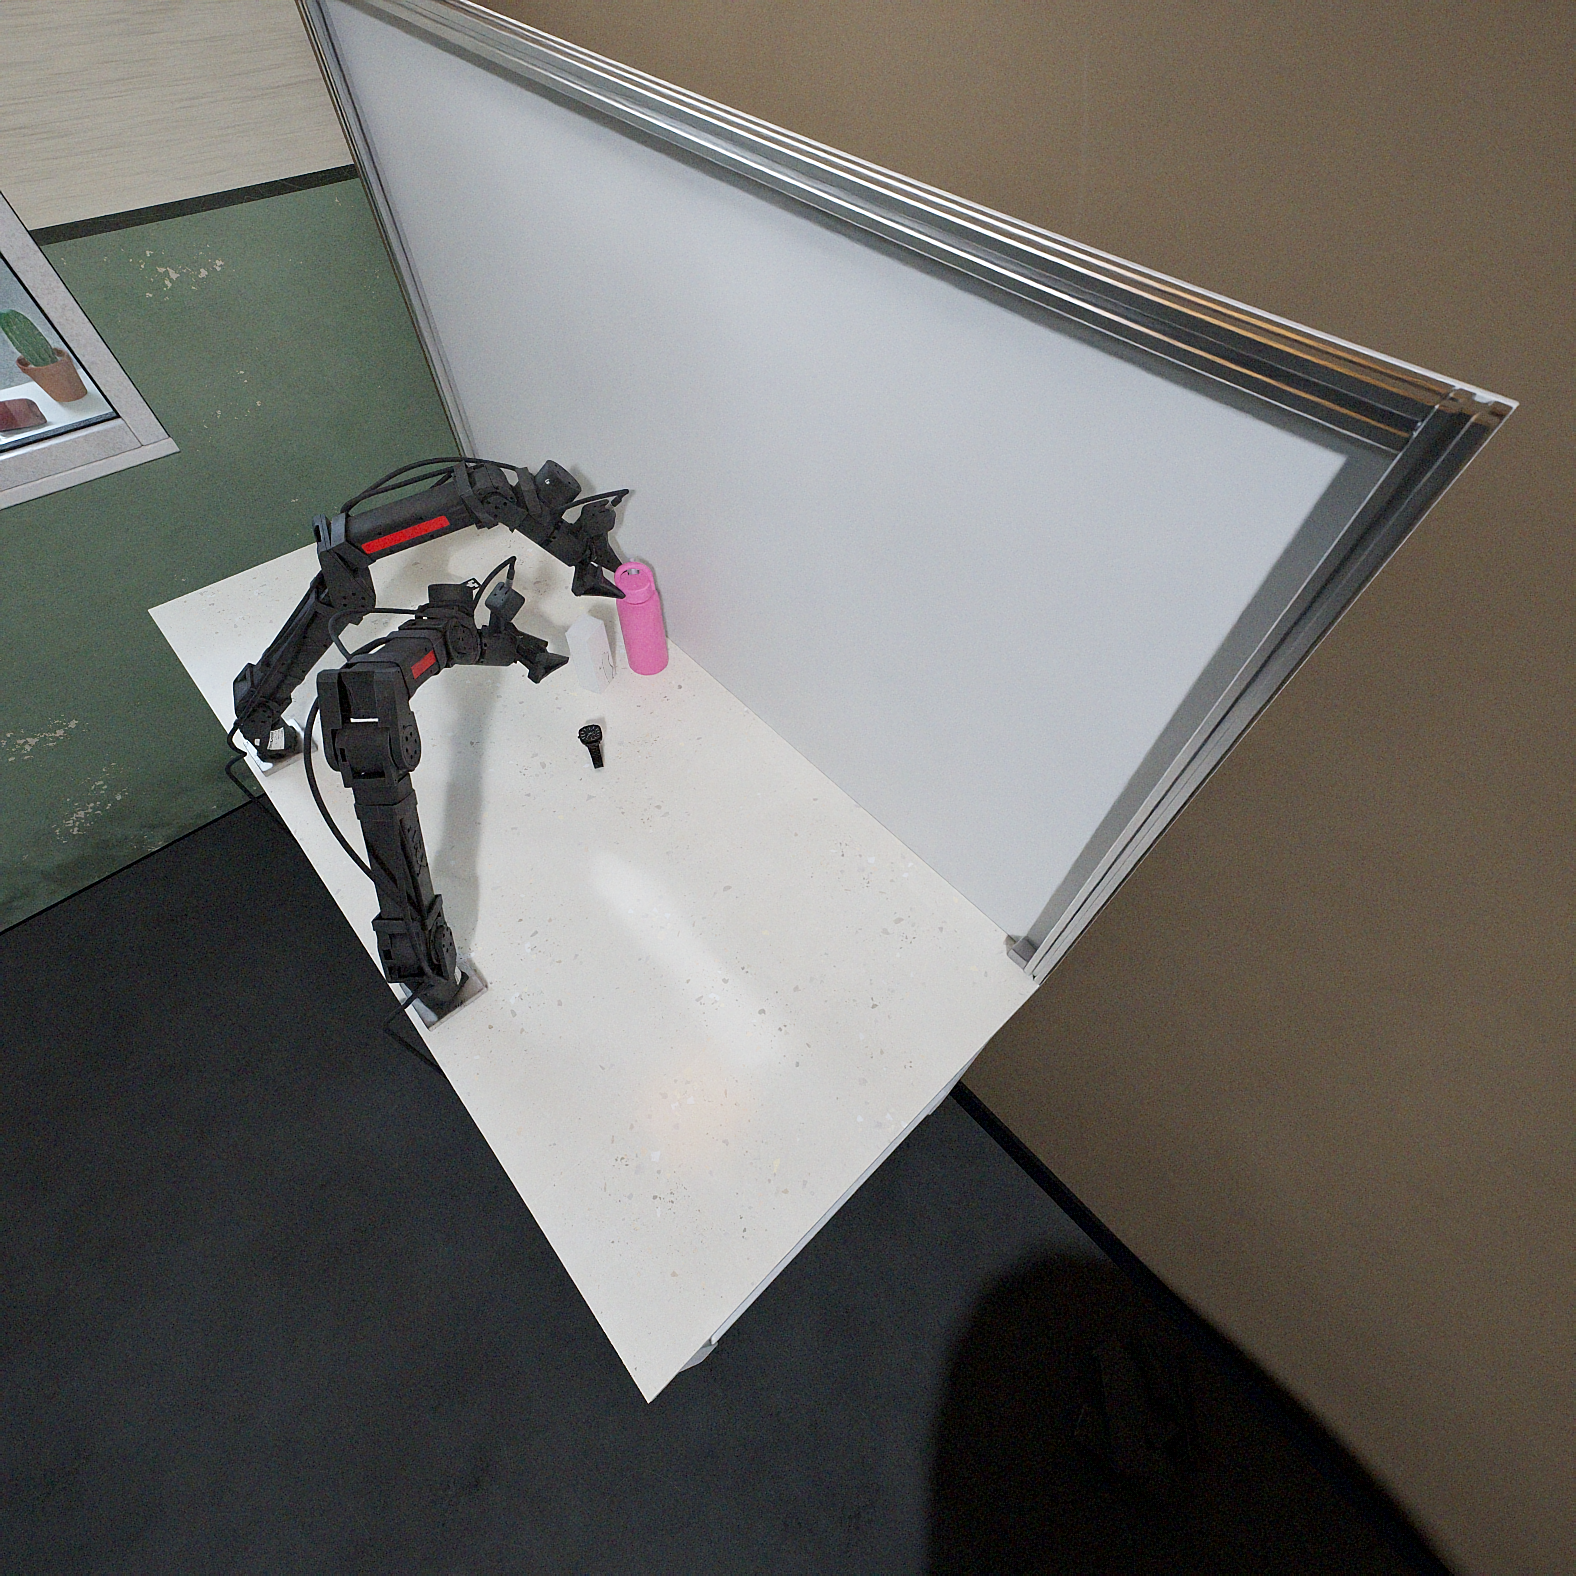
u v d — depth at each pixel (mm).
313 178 1487
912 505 808
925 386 714
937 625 881
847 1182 945
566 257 1043
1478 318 471
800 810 1262
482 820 1240
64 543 1570
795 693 1226
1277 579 572
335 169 1500
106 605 1683
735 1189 938
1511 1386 974
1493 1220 847
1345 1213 1023
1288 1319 1283
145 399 1517
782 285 779
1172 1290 1558
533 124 942
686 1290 879
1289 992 879
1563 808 579
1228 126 508
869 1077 1017
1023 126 596
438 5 909
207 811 2143
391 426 1848
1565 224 429
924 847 1185
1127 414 589
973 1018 1066
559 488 1136
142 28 1249
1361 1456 1356
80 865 2000
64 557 1584
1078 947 1139
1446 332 484
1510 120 423
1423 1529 1336
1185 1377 1458
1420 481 460
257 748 1268
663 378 1025
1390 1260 1009
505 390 1431
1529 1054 708
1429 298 482
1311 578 526
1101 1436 1361
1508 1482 1088
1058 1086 1436
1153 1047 1138
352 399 1757
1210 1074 1072
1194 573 617
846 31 658
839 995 1081
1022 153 607
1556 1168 754
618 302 1009
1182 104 519
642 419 1122
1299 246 513
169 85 1301
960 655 880
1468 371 487
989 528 748
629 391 1107
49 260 1328
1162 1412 1376
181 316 1479
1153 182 554
